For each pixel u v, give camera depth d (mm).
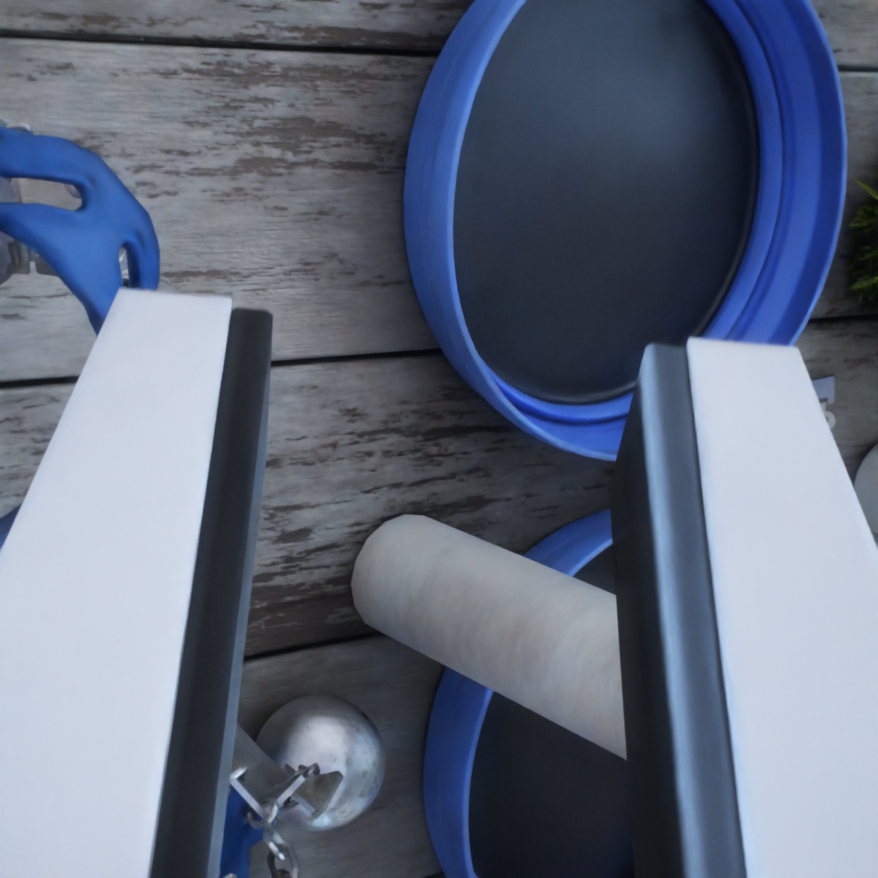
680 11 625
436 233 551
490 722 644
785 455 81
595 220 619
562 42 596
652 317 648
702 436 81
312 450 577
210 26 523
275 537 575
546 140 600
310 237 559
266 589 578
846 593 76
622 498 89
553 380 628
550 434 591
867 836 68
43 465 76
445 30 572
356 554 596
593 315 630
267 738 567
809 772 69
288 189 550
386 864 634
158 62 515
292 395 567
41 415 518
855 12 681
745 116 656
